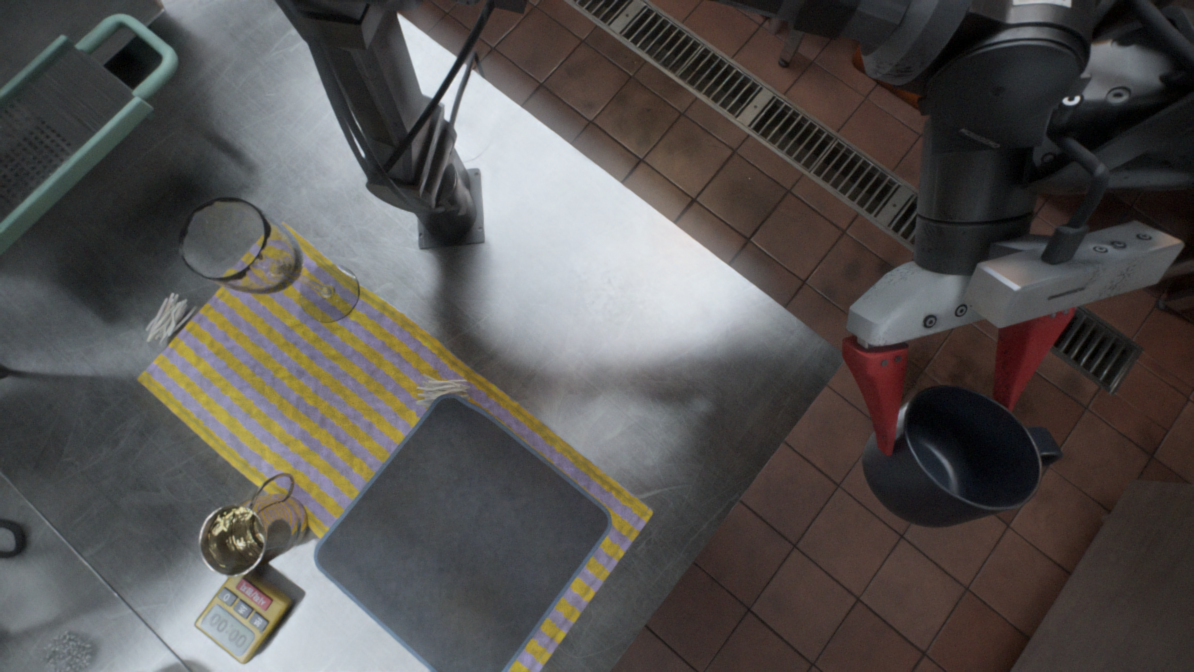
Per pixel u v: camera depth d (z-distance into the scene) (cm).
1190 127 20.9
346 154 62.3
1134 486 121.7
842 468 137.6
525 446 55.2
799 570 133.1
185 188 61.6
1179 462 137.2
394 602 52.5
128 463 55.8
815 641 130.0
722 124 156.3
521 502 54.1
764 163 153.8
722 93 170.3
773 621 130.9
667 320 58.3
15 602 53.4
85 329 58.6
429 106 36.5
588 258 59.7
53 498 55.2
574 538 53.4
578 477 54.8
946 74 21.1
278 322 58.1
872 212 162.3
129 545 54.3
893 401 33.2
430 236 59.8
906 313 29.7
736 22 162.6
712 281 59.1
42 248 60.4
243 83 64.1
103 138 51.8
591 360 57.5
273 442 55.7
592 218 60.6
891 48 20.9
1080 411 139.9
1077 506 135.4
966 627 130.3
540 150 62.2
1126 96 21.4
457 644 51.7
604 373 57.2
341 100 29.9
